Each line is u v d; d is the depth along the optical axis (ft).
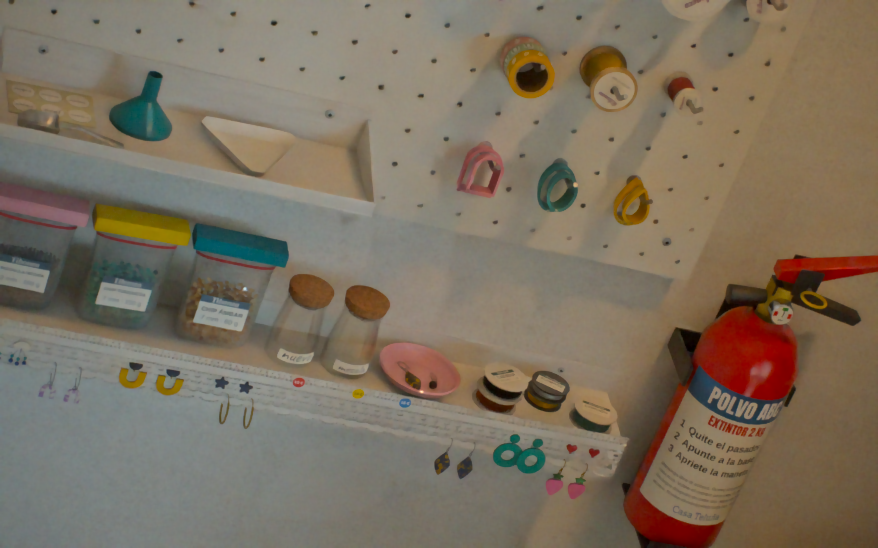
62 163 8.144
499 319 8.729
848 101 8.424
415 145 8.192
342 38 7.935
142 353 8.203
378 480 9.055
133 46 7.849
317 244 8.453
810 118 8.441
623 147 8.306
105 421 8.743
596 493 9.229
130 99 7.821
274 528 9.113
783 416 9.146
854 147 8.531
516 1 7.946
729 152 8.374
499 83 8.105
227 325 8.327
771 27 8.126
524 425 8.593
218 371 8.285
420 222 8.362
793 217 8.658
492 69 8.072
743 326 8.567
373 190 7.871
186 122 7.951
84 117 7.760
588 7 7.993
